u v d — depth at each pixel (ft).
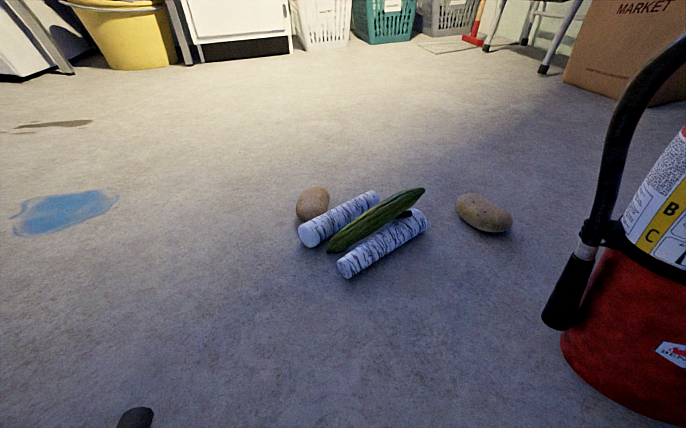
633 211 1.048
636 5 3.305
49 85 4.986
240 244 2.074
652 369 1.154
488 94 3.874
